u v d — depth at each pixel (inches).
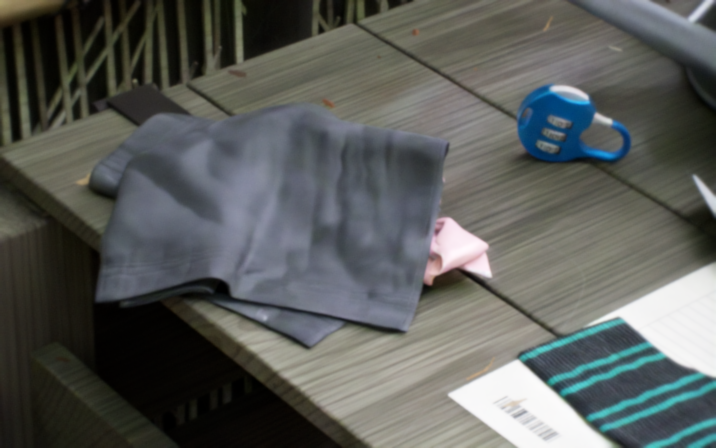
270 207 40.31
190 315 38.80
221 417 53.39
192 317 38.77
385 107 45.06
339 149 40.71
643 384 36.76
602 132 44.44
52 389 43.32
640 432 35.60
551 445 35.45
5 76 49.32
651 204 42.07
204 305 38.63
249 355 37.55
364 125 40.86
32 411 44.50
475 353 37.63
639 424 35.81
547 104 42.54
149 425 41.67
